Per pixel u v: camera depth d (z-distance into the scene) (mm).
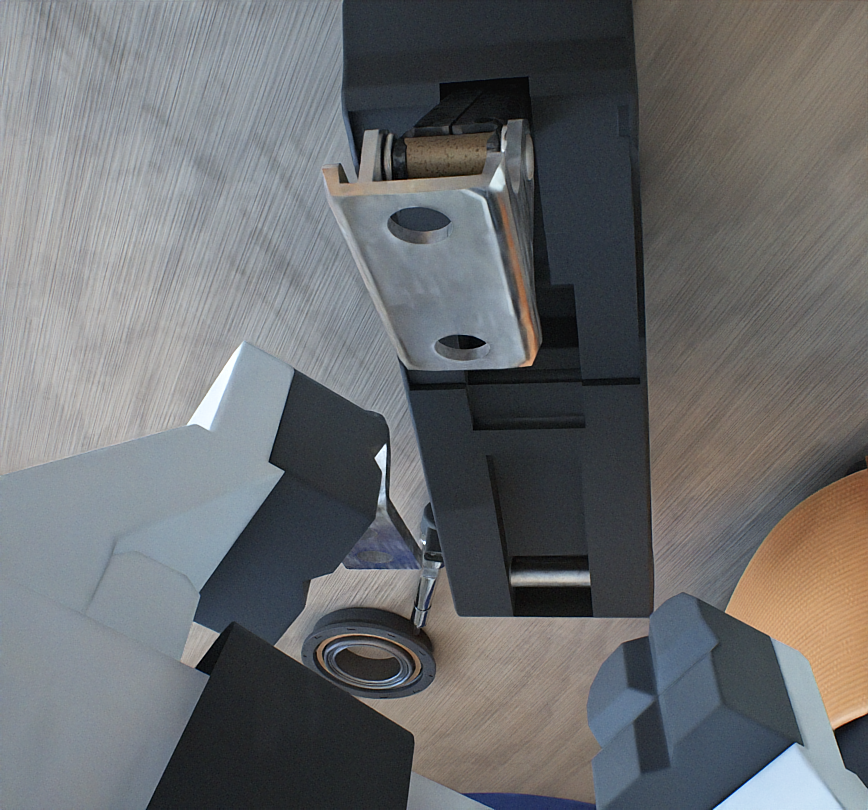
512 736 319
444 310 120
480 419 194
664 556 252
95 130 188
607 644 280
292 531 88
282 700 54
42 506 66
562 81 148
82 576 63
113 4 171
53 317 221
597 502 202
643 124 175
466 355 130
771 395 213
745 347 205
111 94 182
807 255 189
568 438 191
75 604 62
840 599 199
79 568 64
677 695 102
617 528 206
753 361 207
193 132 186
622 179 157
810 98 168
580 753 322
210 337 220
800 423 217
